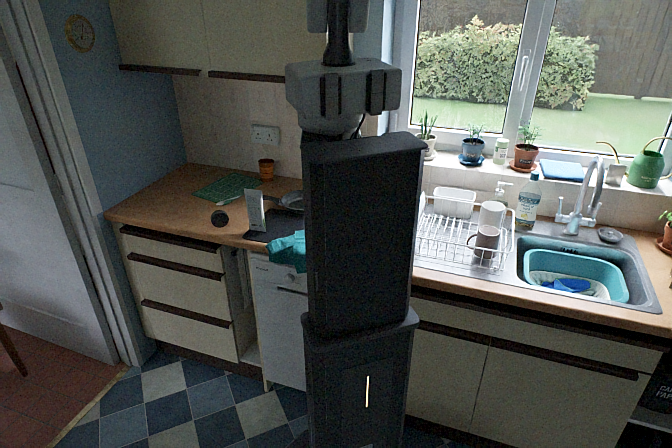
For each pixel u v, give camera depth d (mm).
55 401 2183
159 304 2159
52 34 1603
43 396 2209
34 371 2345
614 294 1587
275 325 1933
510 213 1927
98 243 1968
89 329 2272
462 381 1731
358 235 861
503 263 1615
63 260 2052
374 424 1152
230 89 2135
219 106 2202
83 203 1871
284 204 1972
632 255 1653
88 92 1784
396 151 797
